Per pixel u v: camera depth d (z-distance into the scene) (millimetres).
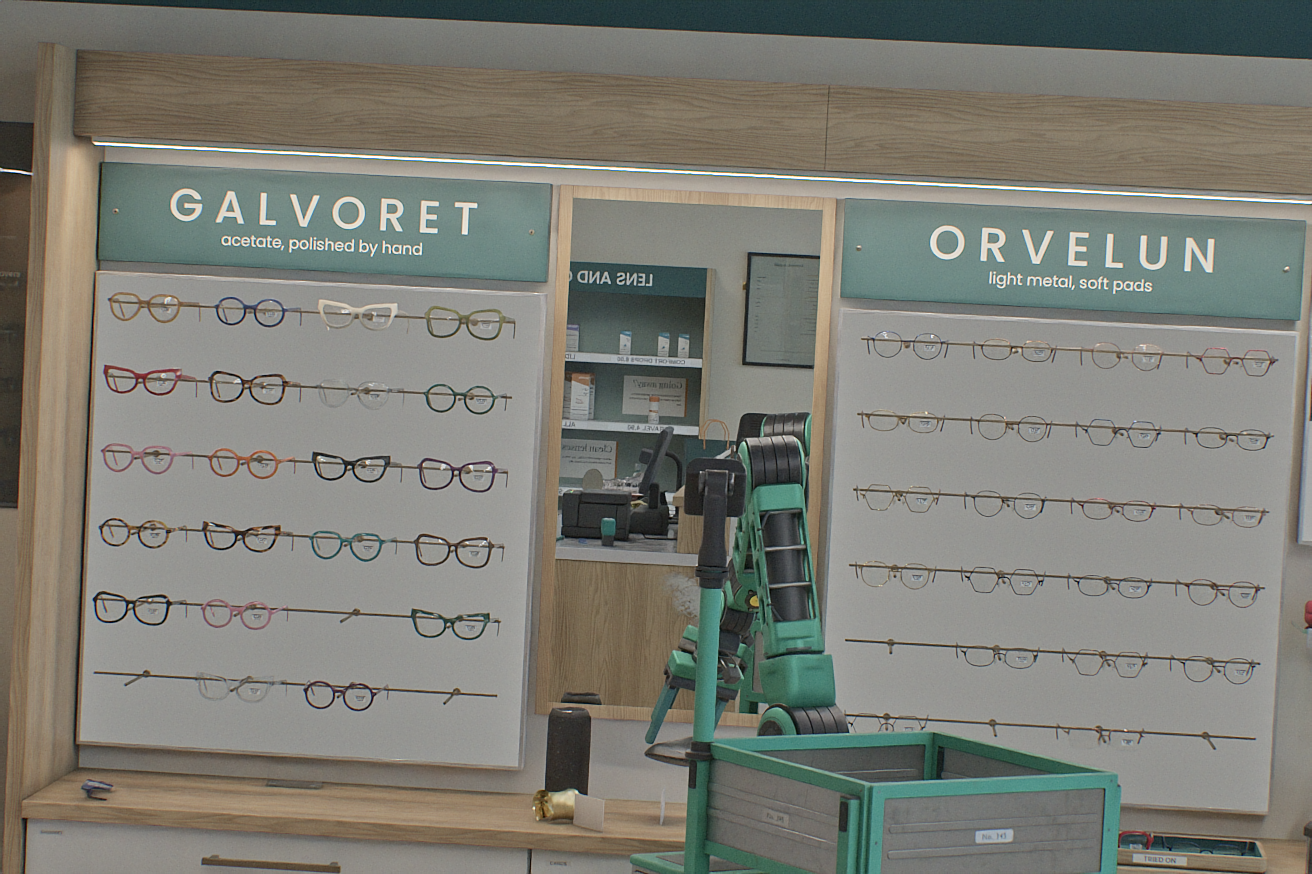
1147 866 5766
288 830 5832
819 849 4946
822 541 6167
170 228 6172
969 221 6080
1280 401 6053
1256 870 5742
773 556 5539
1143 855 5760
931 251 6086
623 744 6206
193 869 5876
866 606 6116
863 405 6100
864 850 4854
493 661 6163
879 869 4860
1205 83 6101
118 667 6208
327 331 6157
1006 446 6087
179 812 5842
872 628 6117
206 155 6208
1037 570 6093
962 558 6101
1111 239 6065
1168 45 6102
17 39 6235
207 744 6203
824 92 5883
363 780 6239
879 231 6091
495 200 6132
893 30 6132
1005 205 6120
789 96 5887
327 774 6243
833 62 6142
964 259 6083
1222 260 6054
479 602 6160
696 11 6153
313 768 6244
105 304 6180
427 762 6178
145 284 6174
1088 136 5857
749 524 5602
